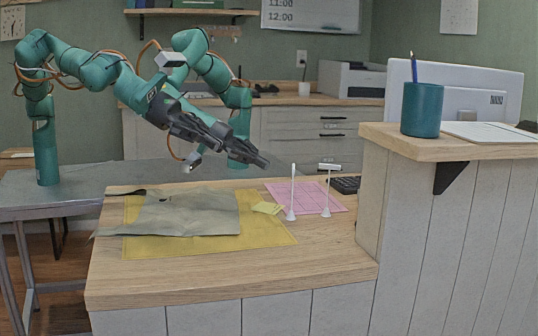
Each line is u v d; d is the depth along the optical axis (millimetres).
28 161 2146
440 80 1061
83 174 1614
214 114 2367
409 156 740
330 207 1196
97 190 1444
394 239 881
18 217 1274
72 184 1493
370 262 896
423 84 817
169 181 1573
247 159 1062
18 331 1373
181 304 784
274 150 2538
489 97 1107
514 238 1005
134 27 2465
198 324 806
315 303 870
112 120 2590
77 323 1770
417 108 763
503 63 1753
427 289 956
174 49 1304
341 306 893
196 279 807
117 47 2470
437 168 853
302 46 2801
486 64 1864
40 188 1433
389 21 2660
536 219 1015
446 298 987
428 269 937
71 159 2580
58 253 2301
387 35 2701
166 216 1043
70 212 1345
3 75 2295
